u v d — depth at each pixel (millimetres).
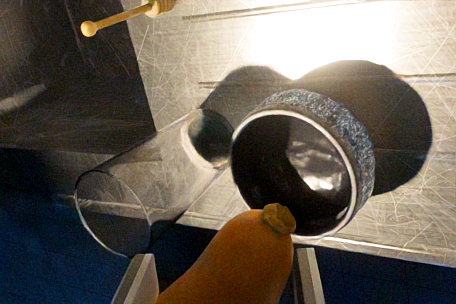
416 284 1556
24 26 944
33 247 2726
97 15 986
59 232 2523
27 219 2635
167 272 2194
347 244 507
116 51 999
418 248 469
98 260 2442
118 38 982
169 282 2217
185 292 211
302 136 469
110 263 2398
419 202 456
